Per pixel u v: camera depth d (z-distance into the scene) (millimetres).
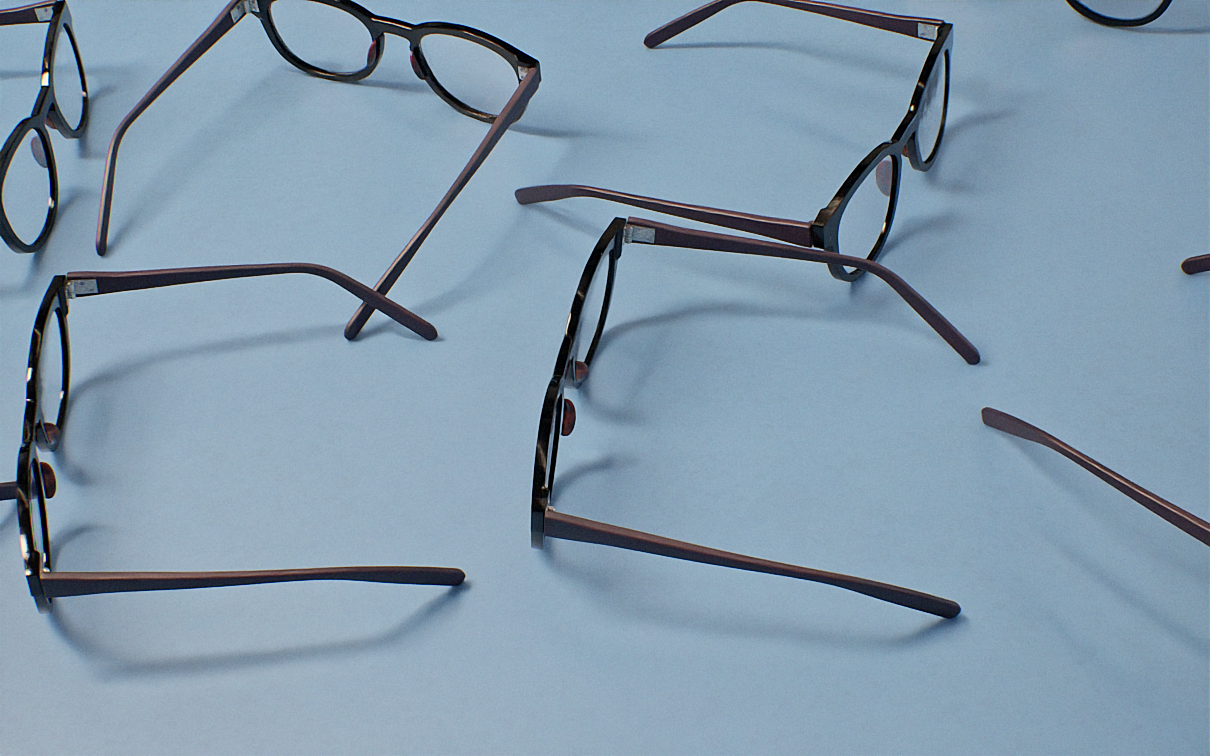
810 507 640
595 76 819
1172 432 657
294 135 798
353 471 660
